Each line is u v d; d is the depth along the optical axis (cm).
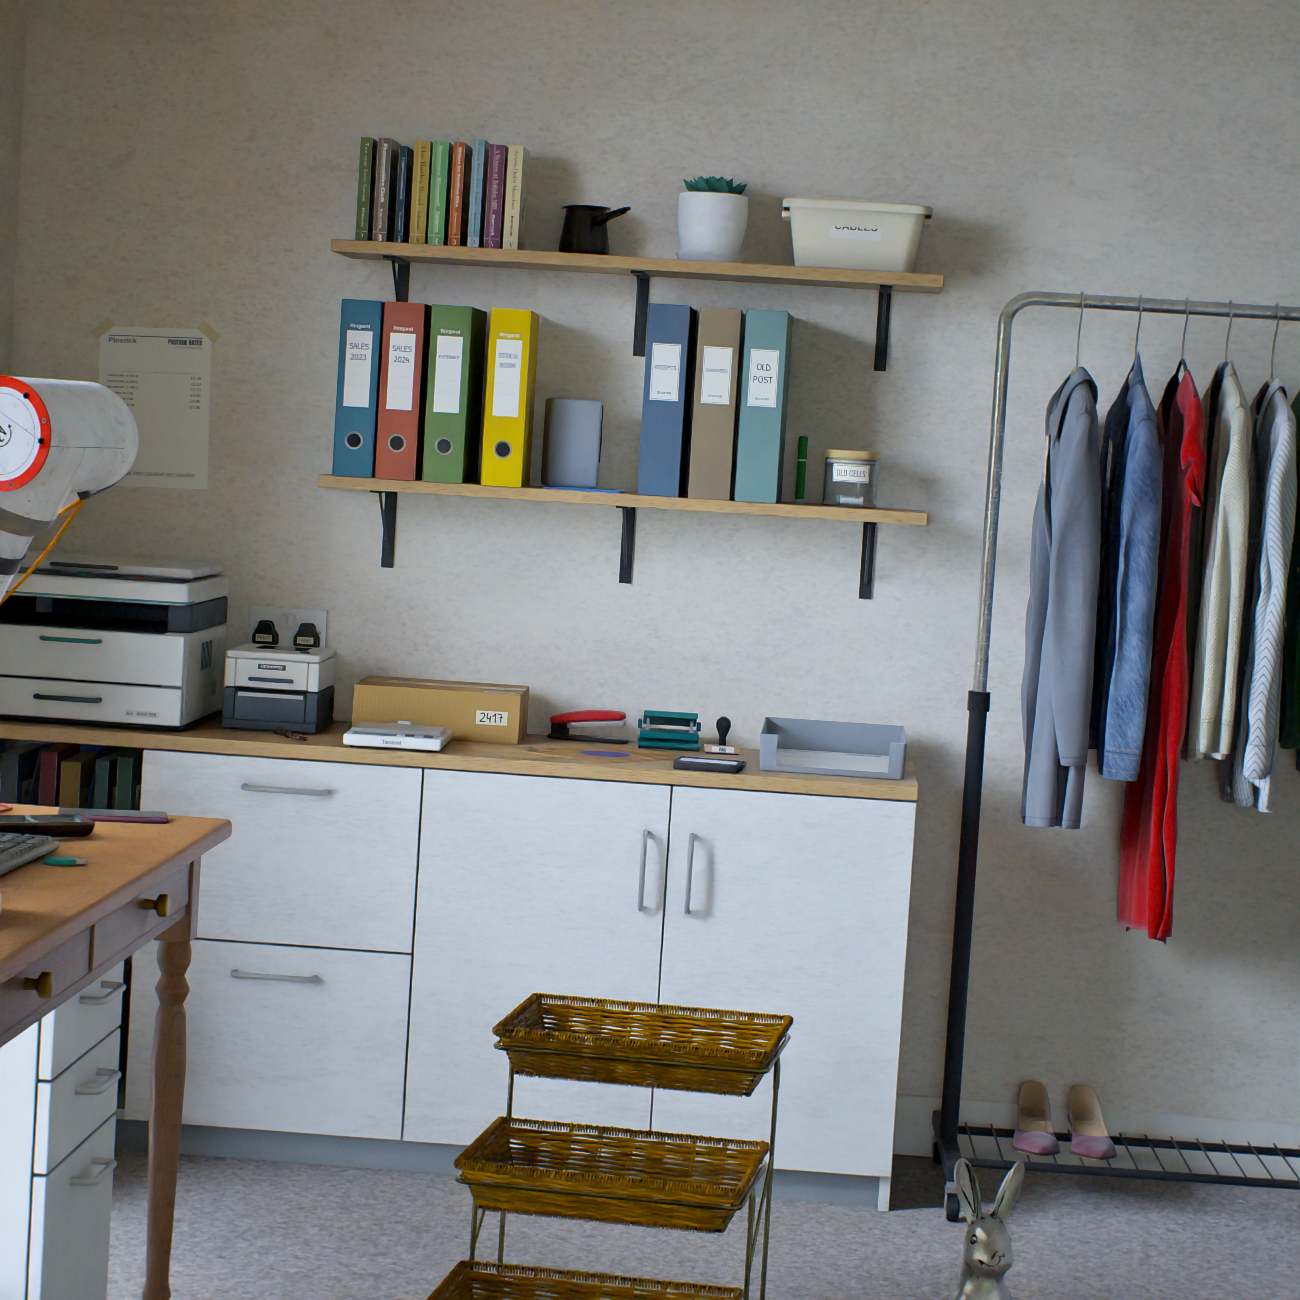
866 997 551.8
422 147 580.6
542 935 554.6
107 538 604.2
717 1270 509.9
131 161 599.3
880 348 590.5
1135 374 555.3
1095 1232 550.2
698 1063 451.9
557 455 582.8
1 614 572.0
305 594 602.6
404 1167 563.6
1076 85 587.6
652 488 572.8
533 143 594.4
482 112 594.7
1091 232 589.1
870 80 589.9
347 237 597.7
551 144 594.3
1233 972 596.3
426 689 577.6
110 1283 480.8
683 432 575.5
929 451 593.6
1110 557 559.4
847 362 593.5
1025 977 598.8
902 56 589.2
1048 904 597.6
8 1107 404.7
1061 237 589.5
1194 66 586.0
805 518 595.8
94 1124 430.2
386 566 600.7
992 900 598.2
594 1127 463.1
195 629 566.7
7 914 357.0
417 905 555.6
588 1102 556.0
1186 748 569.7
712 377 570.8
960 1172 418.1
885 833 549.7
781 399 570.3
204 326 600.4
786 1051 553.2
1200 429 540.2
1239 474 538.8
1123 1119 597.9
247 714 572.3
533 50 593.3
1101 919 597.2
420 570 600.9
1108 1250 538.3
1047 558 577.2
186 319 600.6
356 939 556.7
